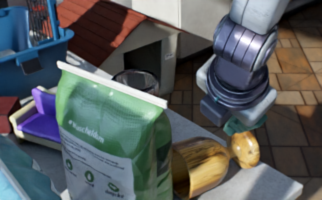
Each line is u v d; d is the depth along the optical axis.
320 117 2.187
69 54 1.302
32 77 1.067
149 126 0.549
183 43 2.595
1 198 0.434
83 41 2.160
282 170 1.861
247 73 0.427
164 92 2.418
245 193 0.771
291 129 2.111
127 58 2.768
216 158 0.733
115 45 2.027
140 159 0.563
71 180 0.660
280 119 2.188
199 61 2.782
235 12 0.366
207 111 0.495
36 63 1.017
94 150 0.583
